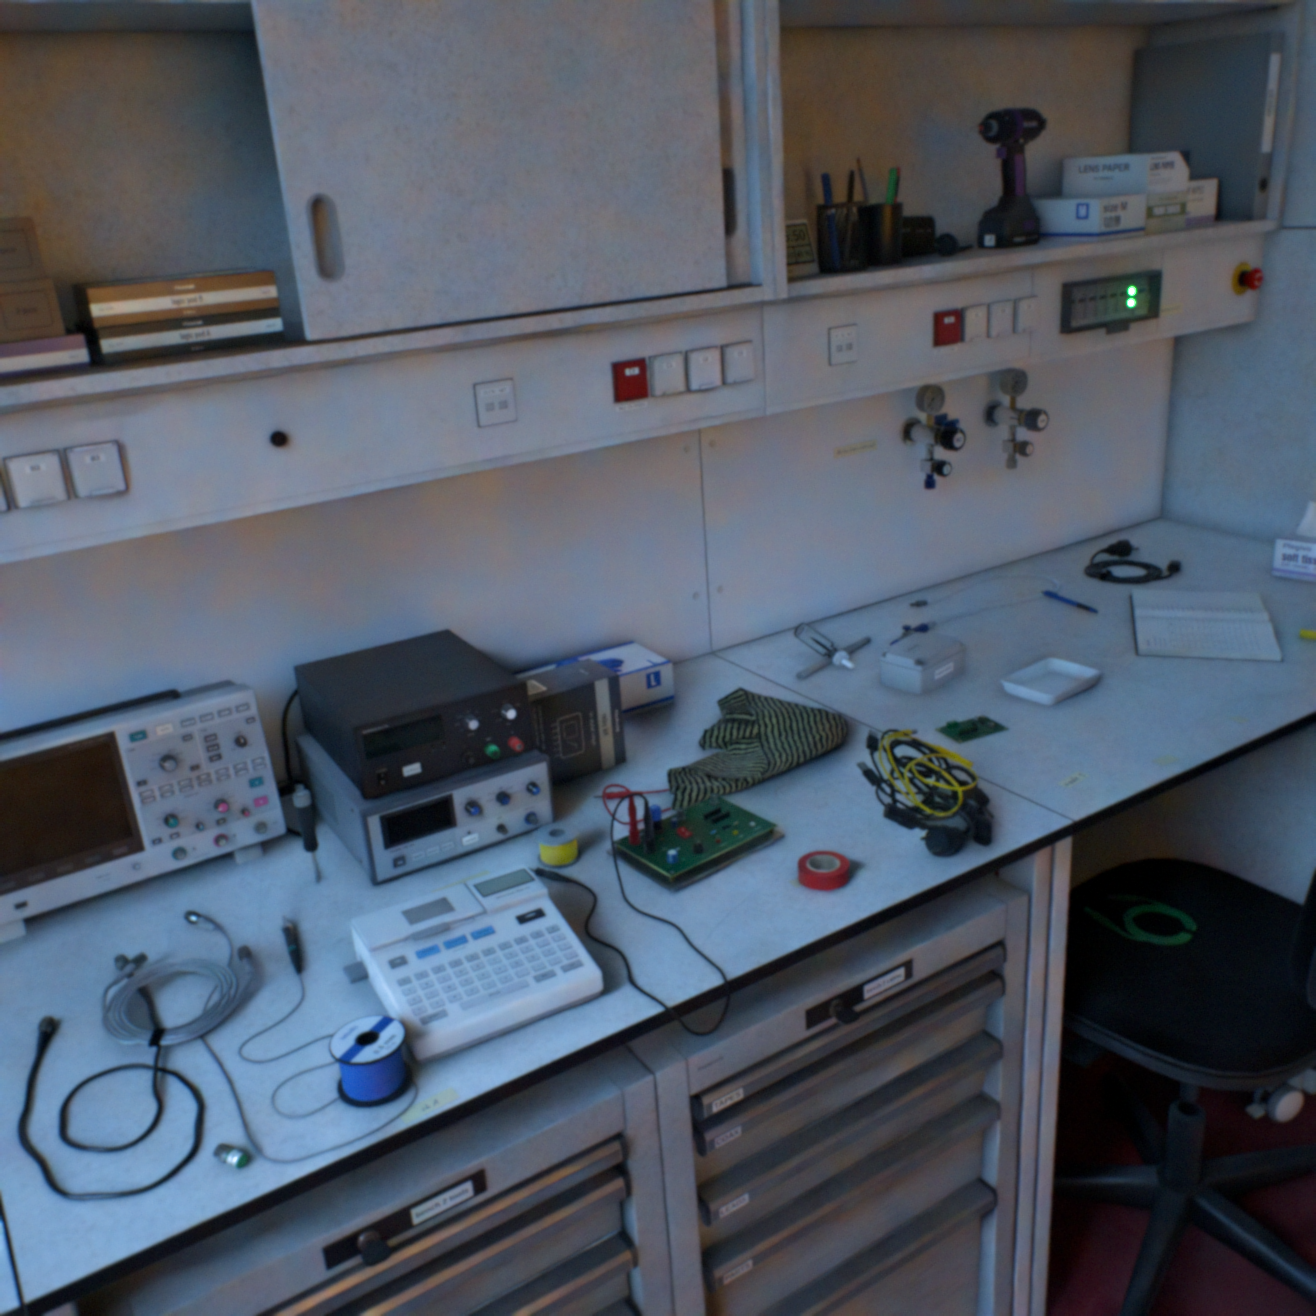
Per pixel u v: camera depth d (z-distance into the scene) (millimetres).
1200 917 1942
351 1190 1207
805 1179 1555
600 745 1775
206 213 1651
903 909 1433
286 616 1757
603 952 1372
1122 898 1992
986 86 2305
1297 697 1863
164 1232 1040
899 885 1458
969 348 2080
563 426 1710
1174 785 1669
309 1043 1256
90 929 1484
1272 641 2042
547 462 1915
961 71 2265
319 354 1476
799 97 2095
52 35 1507
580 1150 1302
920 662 1947
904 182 2262
